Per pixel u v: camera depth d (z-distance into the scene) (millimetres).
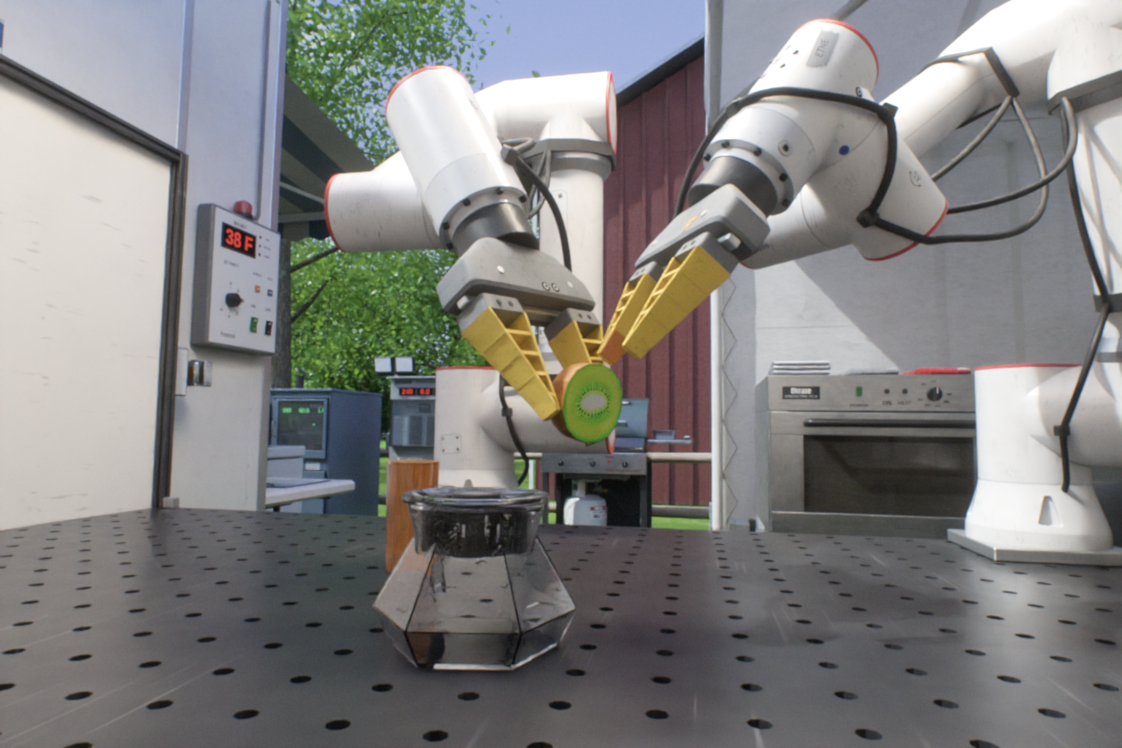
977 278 2439
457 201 519
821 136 516
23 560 727
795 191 516
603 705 367
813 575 701
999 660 446
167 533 914
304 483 2376
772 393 1923
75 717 343
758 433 2276
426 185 543
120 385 1123
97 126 1082
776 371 2086
